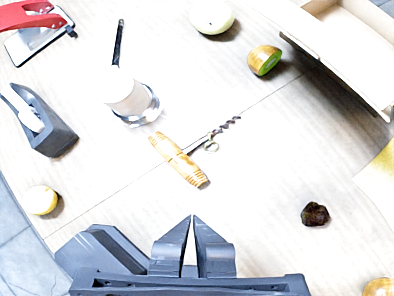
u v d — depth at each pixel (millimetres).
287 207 407
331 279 374
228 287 180
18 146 502
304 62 438
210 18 414
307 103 427
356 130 407
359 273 367
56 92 507
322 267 381
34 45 513
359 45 423
